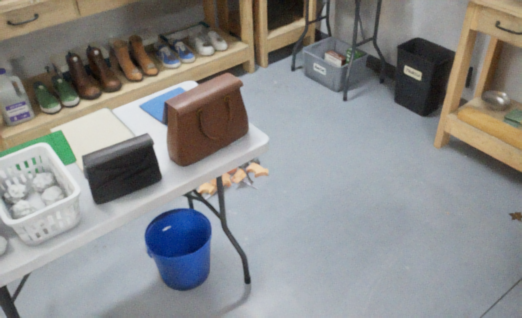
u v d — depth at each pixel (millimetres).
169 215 2125
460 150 2772
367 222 2372
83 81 2895
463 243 2254
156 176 1507
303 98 3238
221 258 2230
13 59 3020
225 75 1604
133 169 1436
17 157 1471
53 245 1342
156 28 3518
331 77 3235
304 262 2198
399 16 3128
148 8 3404
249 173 2676
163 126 1759
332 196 2518
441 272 2133
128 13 3332
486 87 2767
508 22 2154
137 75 3008
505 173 2612
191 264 1978
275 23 3534
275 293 2076
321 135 2920
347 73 3092
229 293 2083
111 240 2333
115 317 2011
